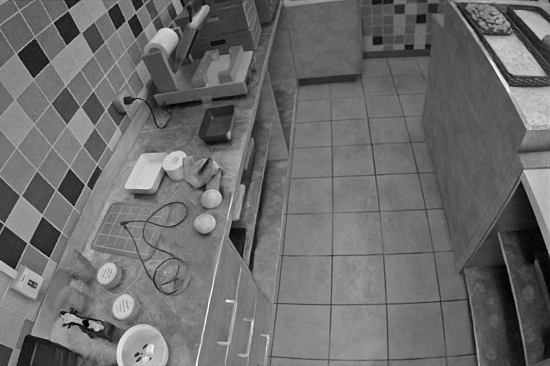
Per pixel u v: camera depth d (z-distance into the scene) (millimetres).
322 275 1767
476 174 1331
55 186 983
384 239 1824
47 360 735
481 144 1255
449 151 1718
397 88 2698
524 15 1283
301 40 2599
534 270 1029
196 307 860
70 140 1059
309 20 2446
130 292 928
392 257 1739
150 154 1282
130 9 1391
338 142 2413
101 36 1205
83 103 1124
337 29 2475
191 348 782
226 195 1108
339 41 2558
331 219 1994
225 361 946
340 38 2535
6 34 755
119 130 1348
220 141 1302
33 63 875
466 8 1329
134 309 865
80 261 1046
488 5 1315
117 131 1334
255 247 1841
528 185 872
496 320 1258
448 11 1439
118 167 1318
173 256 982
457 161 1589
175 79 1469
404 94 2627
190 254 980
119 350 735
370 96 2694
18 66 816
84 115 1131
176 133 1405
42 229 913
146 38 1542
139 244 1042
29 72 862
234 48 1558
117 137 1334
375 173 2151
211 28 1640
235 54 1510
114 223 1128
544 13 1235
